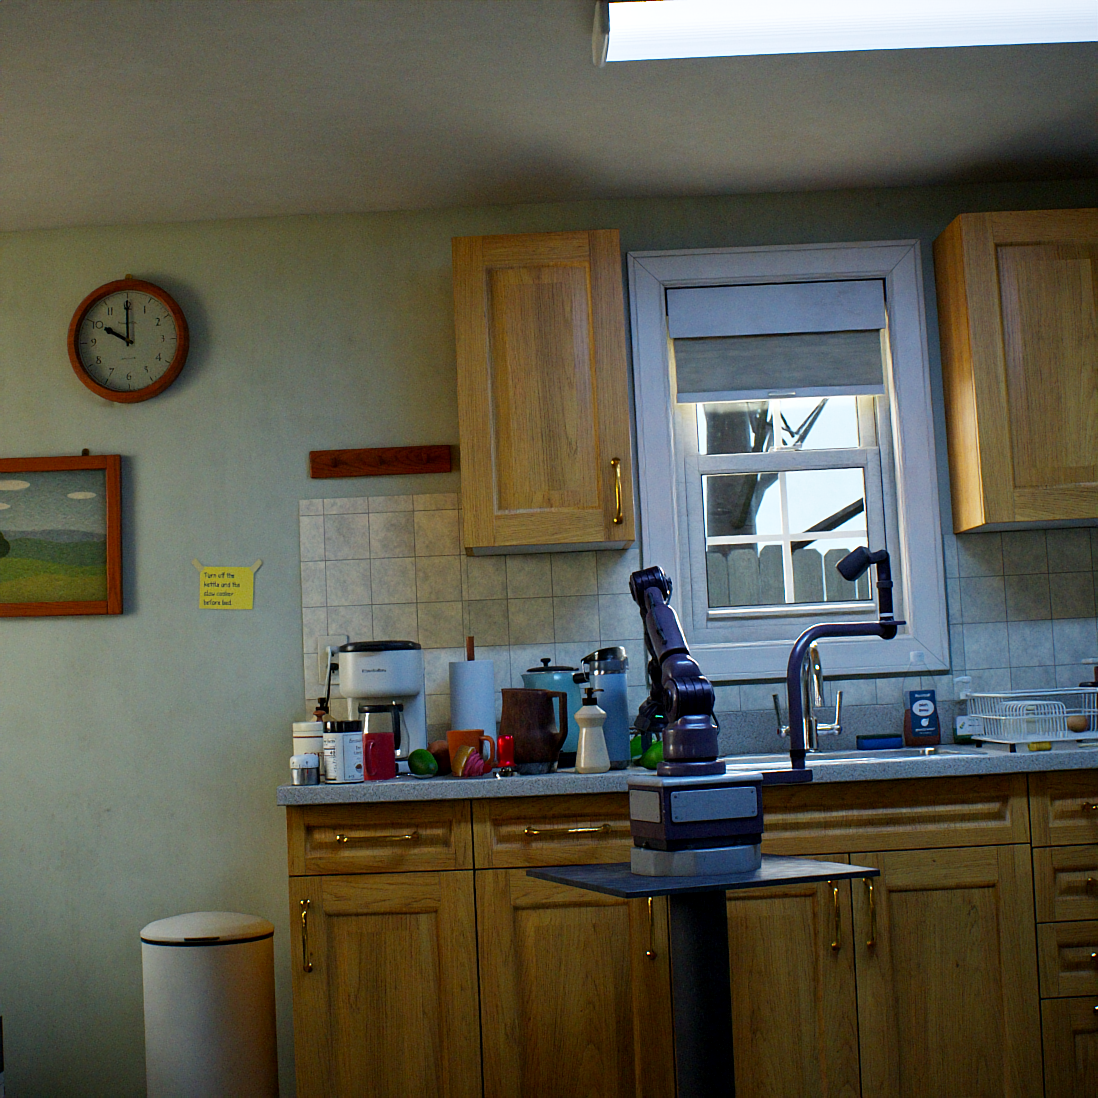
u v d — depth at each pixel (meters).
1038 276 4.507
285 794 4.120
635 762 4.368
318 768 4.166
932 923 4.065
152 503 4.851
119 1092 4.678
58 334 4.913
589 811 4.123
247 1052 4.307
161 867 4.740
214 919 4.385
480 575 4.788
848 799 4.103
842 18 3.403
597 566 4.779
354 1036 4.086
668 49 3.510
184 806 4.756
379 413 4.855
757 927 4.080
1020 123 4.321
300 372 4.875
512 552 4.725
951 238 4.634
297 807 4.149
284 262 4.911
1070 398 4.469
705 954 3.660
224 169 4.454
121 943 4.722
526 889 4.108
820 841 4.095
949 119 4.271
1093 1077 4.012
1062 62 3.877
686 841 3.640
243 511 4.839
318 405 4.863
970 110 4.205
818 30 3.436
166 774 4.768
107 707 4.793
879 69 3.890
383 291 4.892
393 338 4.876
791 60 3.813
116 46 3.563
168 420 4.874
